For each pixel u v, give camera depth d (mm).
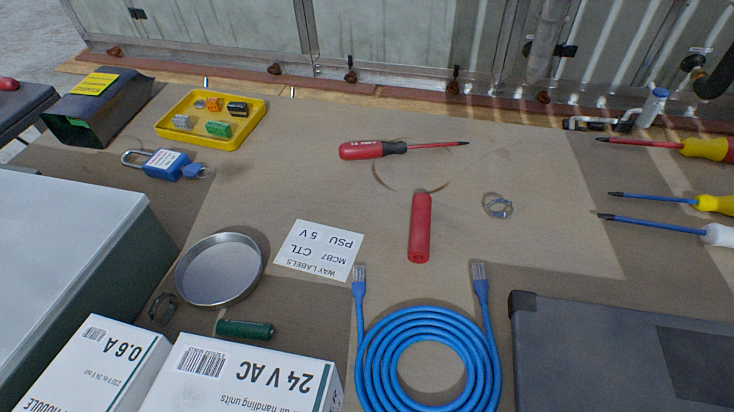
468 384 320
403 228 438
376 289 390
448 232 433
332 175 495
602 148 514
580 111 1784
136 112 588
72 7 2066
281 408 253
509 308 361
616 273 394
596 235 424
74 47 2366
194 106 590
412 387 329
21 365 275
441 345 352
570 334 336
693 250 409
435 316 359
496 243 421
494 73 1791
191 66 2138
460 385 329
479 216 446
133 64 2168
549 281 390
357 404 322
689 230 408
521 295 360
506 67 1756
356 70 1947
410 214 451
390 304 379
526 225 436
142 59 2201
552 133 536
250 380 264
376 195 471
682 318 342
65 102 521
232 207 465
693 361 318
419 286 390
